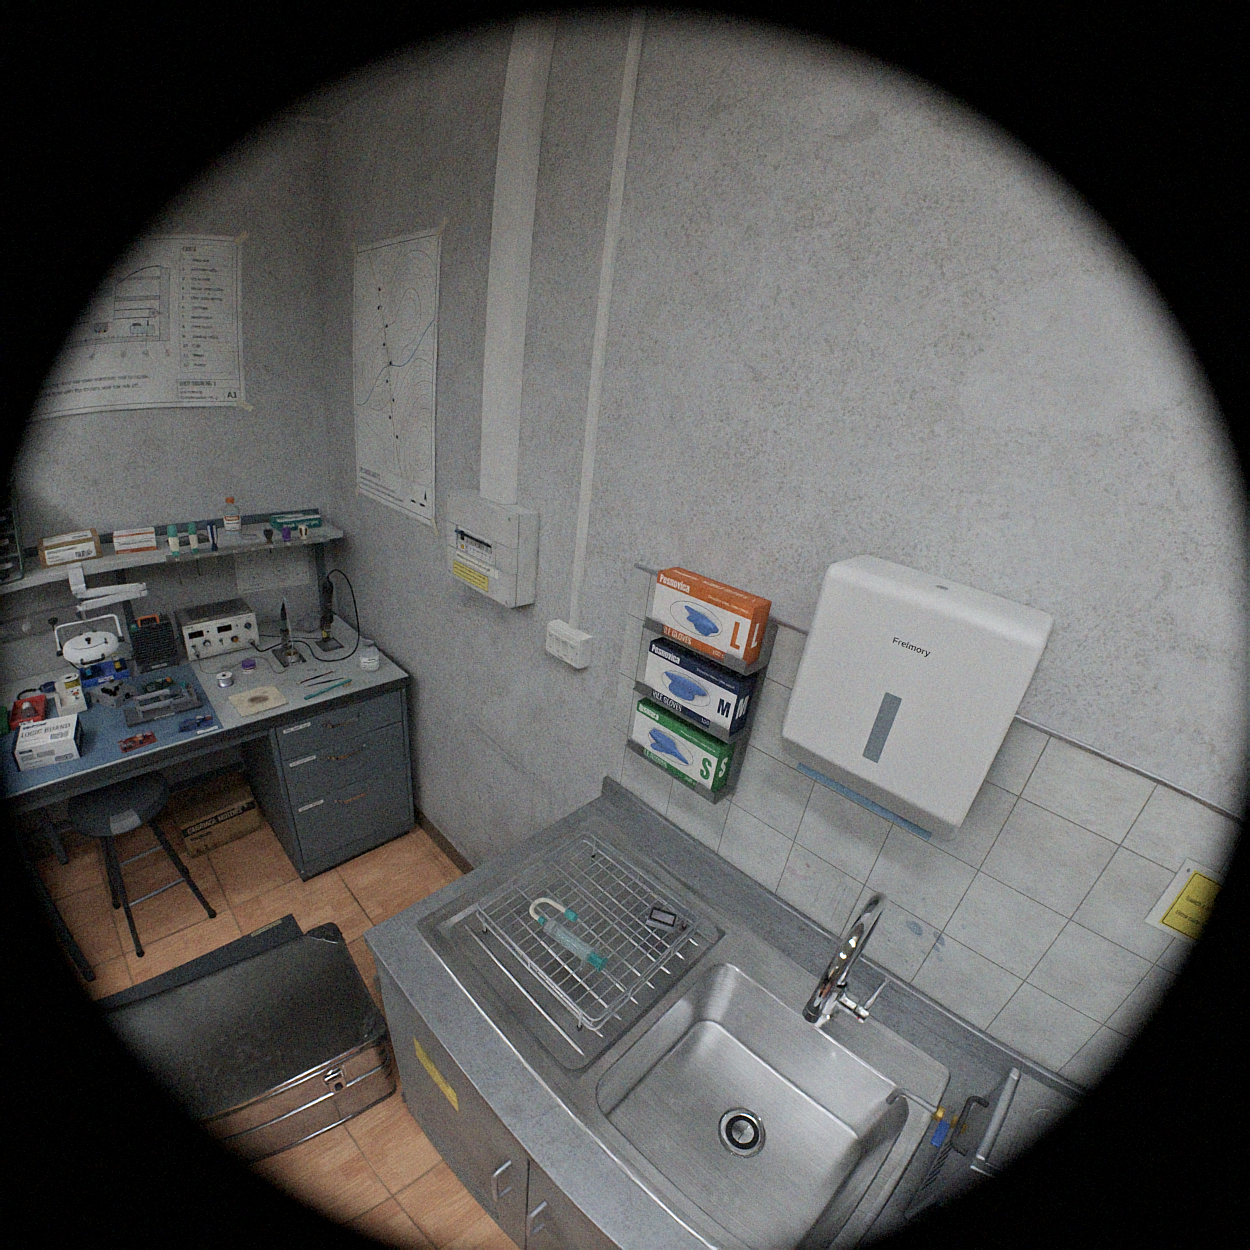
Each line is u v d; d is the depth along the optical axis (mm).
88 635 1473
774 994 988
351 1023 1301
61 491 1570
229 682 1800
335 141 1681
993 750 673
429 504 1722
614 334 1088
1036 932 788
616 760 1385
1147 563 611
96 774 1339
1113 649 659
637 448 1119
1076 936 746
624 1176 696
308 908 1956
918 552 807
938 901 894
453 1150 1105
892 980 973
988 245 638
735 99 795
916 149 654
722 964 1040
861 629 756
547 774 1629
